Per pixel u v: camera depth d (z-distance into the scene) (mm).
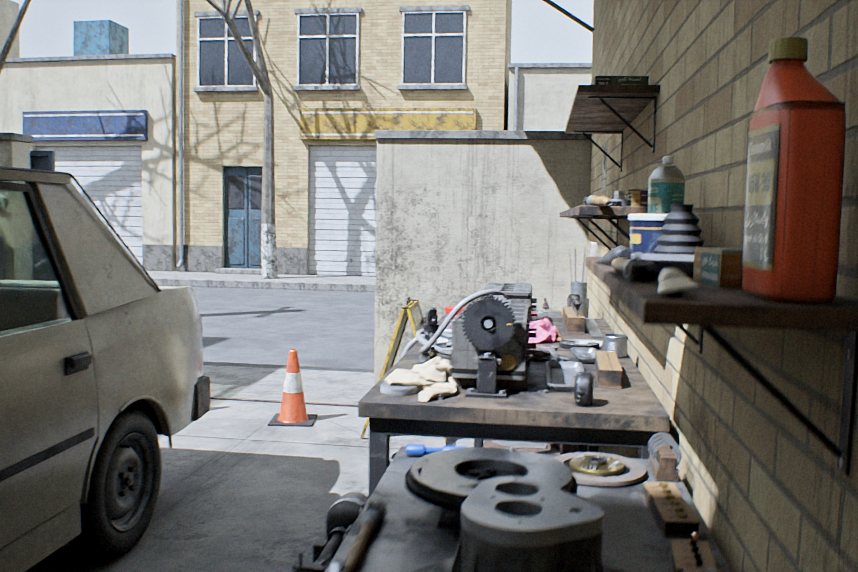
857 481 721
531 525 840
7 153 5238
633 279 944
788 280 685
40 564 2815
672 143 1820
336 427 4800
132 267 2995
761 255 716
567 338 2631
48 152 5464
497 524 842
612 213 1637
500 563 835
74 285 2613
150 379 3023
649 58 2242
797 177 676
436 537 1169
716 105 1367
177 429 3294
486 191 4833
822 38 845
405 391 1745
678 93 1753
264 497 3576
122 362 2828
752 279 740
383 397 1723
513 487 983
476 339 1762
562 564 845
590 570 863
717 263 853
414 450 1555
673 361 1728
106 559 2879
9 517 2210
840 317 665
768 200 702
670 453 1453
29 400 2294
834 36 810
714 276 863
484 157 4816
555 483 1198
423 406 1666
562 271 4815
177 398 3269
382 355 5013
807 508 852
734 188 1228
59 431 2433
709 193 1410
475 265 4883
